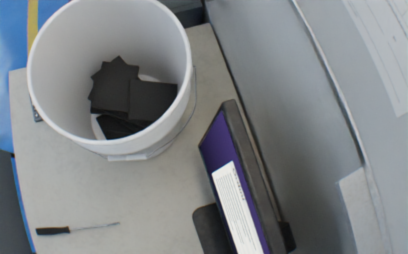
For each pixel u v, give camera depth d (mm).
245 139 380
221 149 454
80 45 677
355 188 281
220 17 885
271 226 309
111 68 727
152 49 738
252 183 346
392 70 239
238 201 406
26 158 739
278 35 528
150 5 590
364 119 295
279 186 658
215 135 476
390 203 232
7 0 1999
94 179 719
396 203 221
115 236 629
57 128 444
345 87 330
